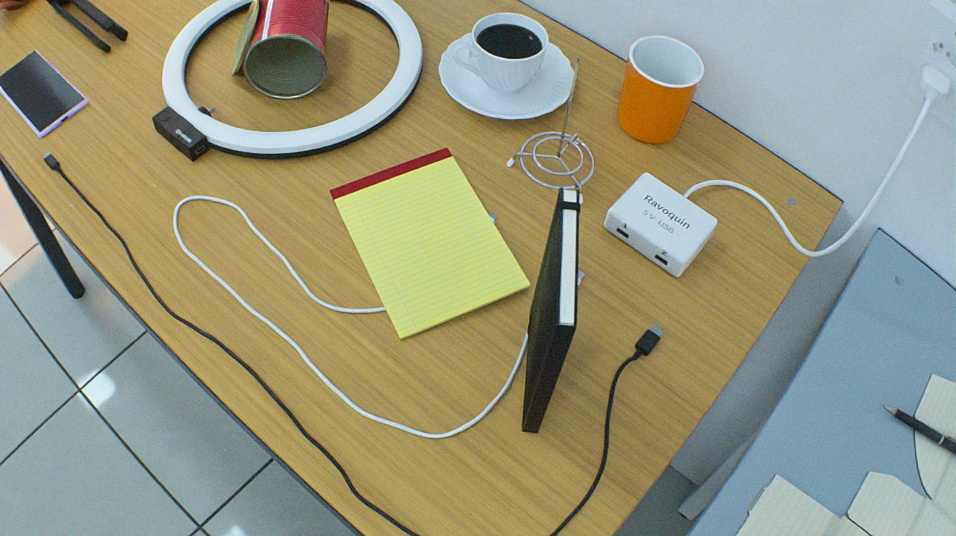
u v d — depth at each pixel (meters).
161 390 1.506
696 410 0.662
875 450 0.641
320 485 0.614
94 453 1.420
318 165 0.796
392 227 0.748
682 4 0.801
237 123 0.826
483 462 0.631
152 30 0.913
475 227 0.746
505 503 0.612
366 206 0.761
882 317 0.722
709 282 0.737
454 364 0.679
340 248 0.741
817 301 0.935
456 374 0.674
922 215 0.735
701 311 0.719
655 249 0.727
